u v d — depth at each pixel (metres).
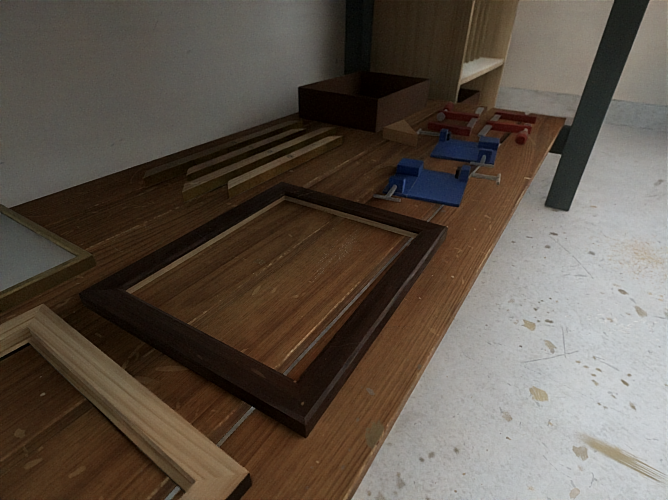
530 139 0.954
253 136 0.869
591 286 0.891
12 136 0.680
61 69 0.711
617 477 0.536
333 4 1.299
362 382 0.348
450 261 0.509
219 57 0.987
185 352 0.349
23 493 0.267
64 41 0.701
